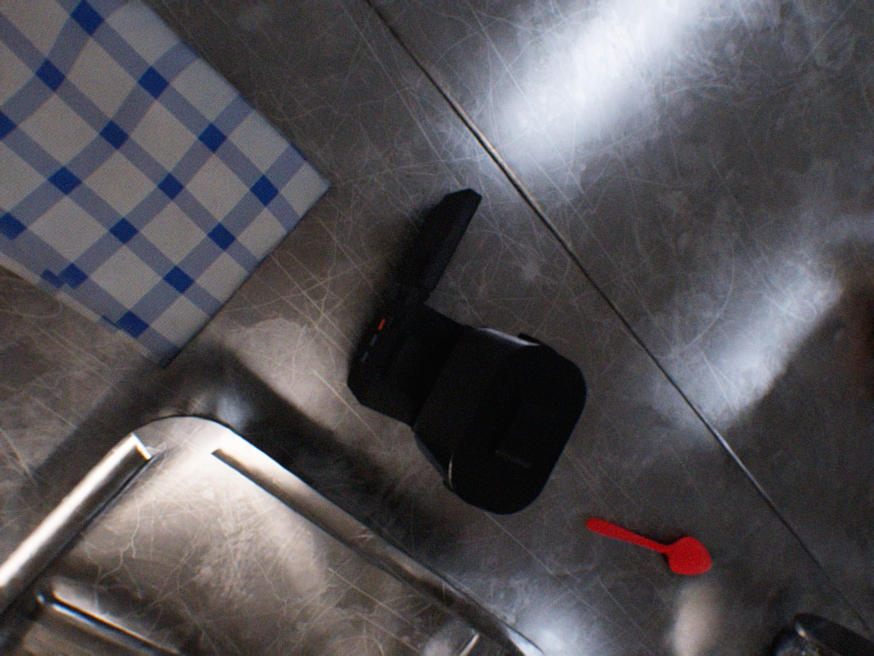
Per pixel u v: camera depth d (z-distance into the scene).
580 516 0.417
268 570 0.324
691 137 0.393
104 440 0.281
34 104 0.240
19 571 0.220
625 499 0.432
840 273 0.484
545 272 0.366
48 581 0.279
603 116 0.362
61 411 0.272
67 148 0.248
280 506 0.320
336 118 0.297
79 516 0.225
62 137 0.246
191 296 0.279
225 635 0.321
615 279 0.389
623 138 0.371
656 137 0.381
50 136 0.245
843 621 0.590
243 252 0.279
